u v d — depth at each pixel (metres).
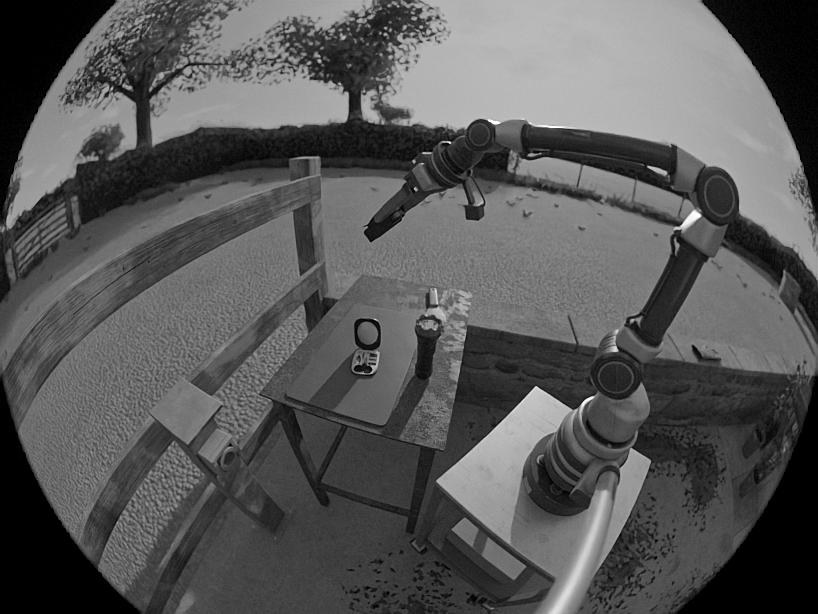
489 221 4.410
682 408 1.105
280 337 1.795
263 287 2.325
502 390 1.326
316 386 0.596
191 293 2.170
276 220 3.985
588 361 1.143
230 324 1.862
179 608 0.287
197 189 6.897
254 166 10.333
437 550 0.667
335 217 4.144
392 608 0.595
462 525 0.650
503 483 0.471
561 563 0.314
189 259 0.549
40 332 0.177
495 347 1.219
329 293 1.330
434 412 0.563
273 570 0.657
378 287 0.986
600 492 0.211
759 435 0.661
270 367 1.560
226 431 1.156
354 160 10.439
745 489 0.455
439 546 0.666
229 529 0.754
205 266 2.627
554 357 1.171
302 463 0.735
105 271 0.338
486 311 1.271
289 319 1.969
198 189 6.878
